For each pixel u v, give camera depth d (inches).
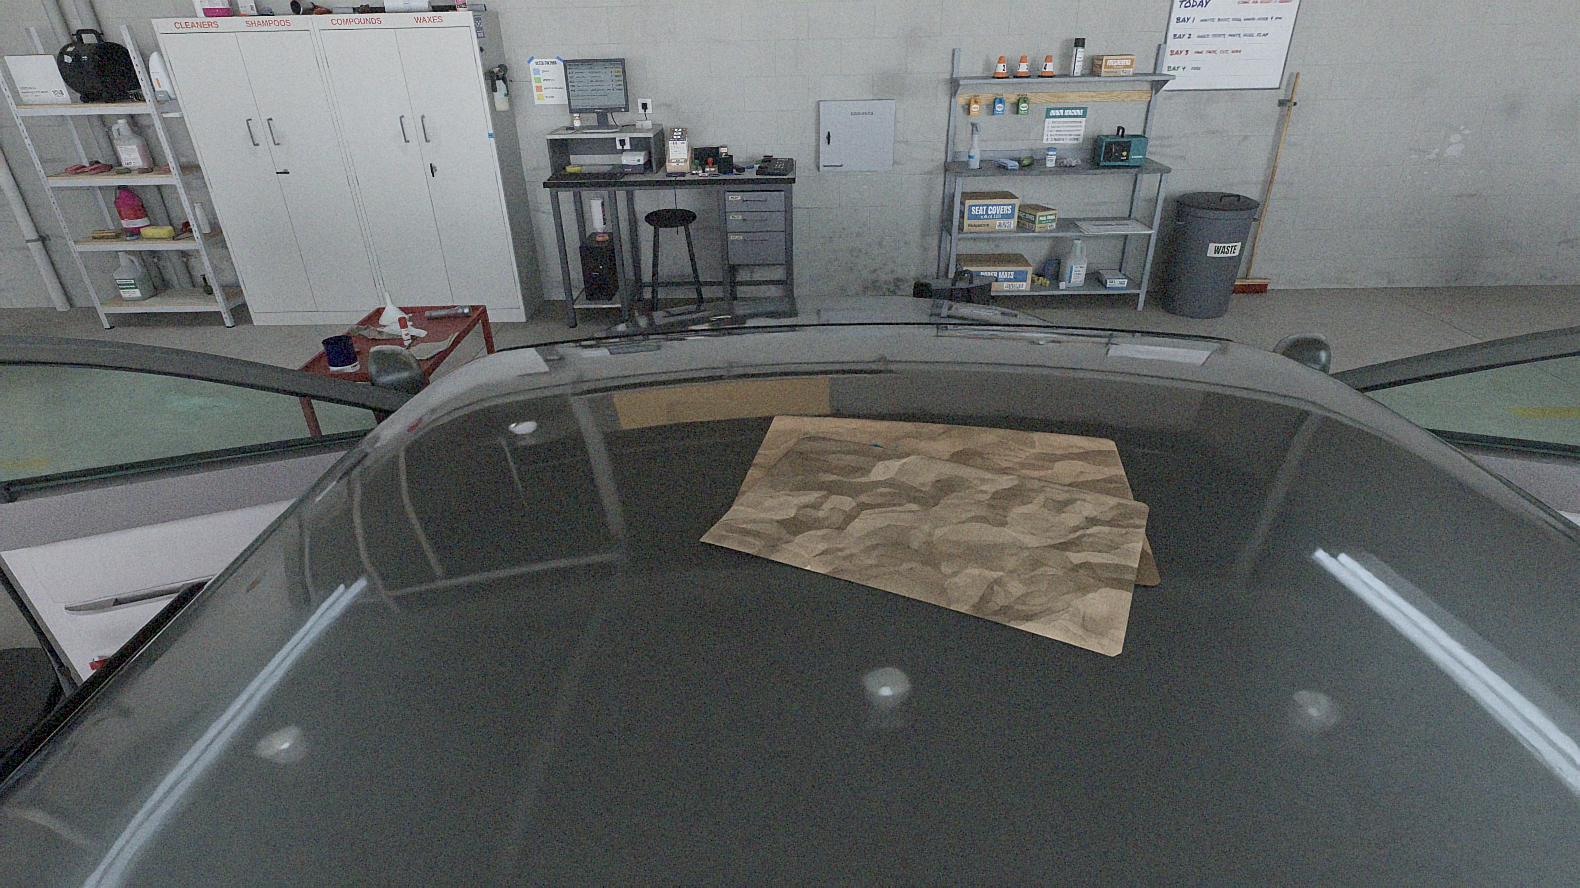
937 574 23.05
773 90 205.35
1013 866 15.81
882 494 26.84
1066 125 207.81
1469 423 154.22
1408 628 21.47
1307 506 26.70
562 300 231.02
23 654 88.52
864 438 30.59
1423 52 199.05
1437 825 16.55
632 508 27.03
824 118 204.79
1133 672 19.86
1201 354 41.65
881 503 26.35
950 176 212.57
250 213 203.78
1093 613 21.59
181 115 193.59
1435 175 212.32
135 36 201.93
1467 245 220.59
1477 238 219.68
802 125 209.11
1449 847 16.17
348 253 208.11
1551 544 25.81
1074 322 206.78
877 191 216.44
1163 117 206.86
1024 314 116.86
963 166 204.11
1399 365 66.11
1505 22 195.80
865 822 16.64
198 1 187.10
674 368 39.17
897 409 33.03
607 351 43.80
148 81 189.31
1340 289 225.48
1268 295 222.24
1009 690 19.39
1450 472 29.95
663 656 20.78
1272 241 220.95
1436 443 32.98
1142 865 15.79
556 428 33.33
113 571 71.07
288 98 191.16
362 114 192.54
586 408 35.03
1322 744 18.13
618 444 31.40
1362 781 17.36
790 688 19.65
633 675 20.29
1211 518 25.78
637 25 199.04
